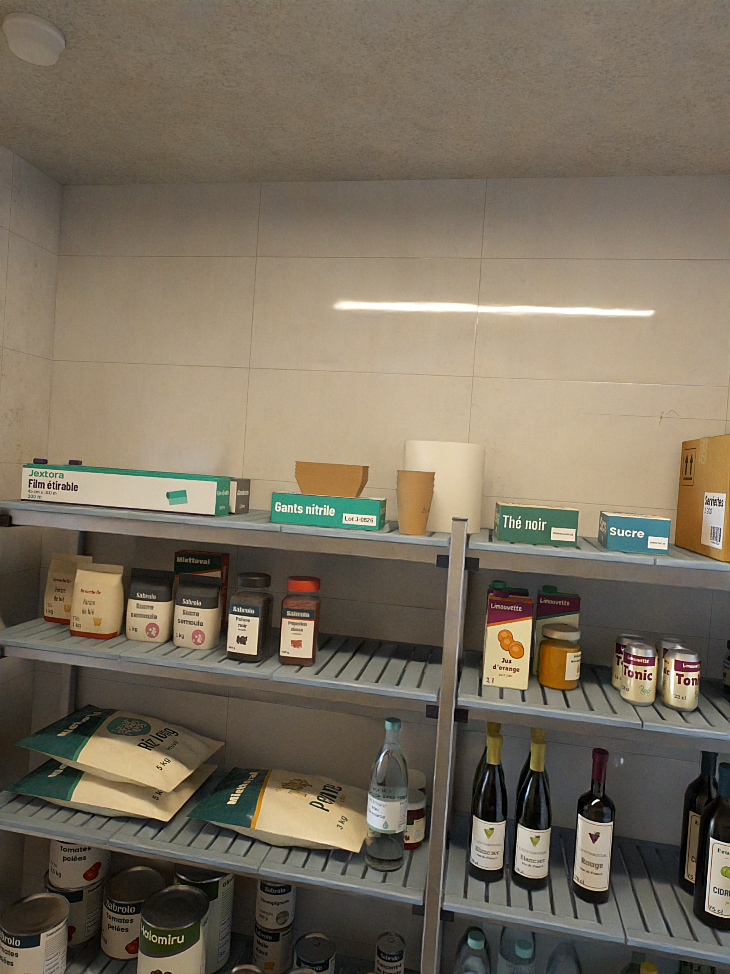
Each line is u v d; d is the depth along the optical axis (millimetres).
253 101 1416
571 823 1679
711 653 1614
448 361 1730
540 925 1306
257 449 1831
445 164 1645
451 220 1726
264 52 1243
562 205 1673
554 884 1429
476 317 1715
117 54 1281
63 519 1553
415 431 1747
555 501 1681
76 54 1290
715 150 1490
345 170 1715
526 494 1695
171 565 1882
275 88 1361
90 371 1926
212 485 1478
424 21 1128
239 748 1847
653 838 1642
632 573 1314
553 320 1679
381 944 1675
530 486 1693
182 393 1872
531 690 1415
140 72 1336
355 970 1726
